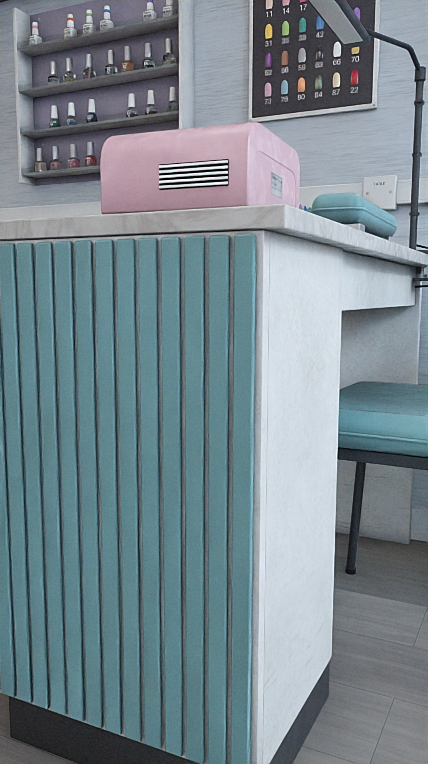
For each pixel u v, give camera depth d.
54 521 0.889
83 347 0.832
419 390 1.361
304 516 0.909
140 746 0.884
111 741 0.905
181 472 0.795
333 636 1.291
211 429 0.765
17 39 2.109
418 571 1.596
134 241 0.784
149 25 1.914
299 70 1.781
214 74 1.903
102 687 0.898
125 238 0.794
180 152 0.786
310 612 0.965
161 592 0.835
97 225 0.803
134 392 0.807
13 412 0.898
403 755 0.958
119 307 0.801
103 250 0.801
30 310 0.863
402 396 1.279
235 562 0.773
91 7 2.047
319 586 0.999
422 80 1.562
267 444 0.765
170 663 0.833
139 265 0.781
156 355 0.787
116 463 0.835
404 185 1.688
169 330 0.774
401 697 1.096
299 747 0.966
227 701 0.811
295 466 0.861
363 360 1.758
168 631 0.828
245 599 0.773
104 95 2.065
